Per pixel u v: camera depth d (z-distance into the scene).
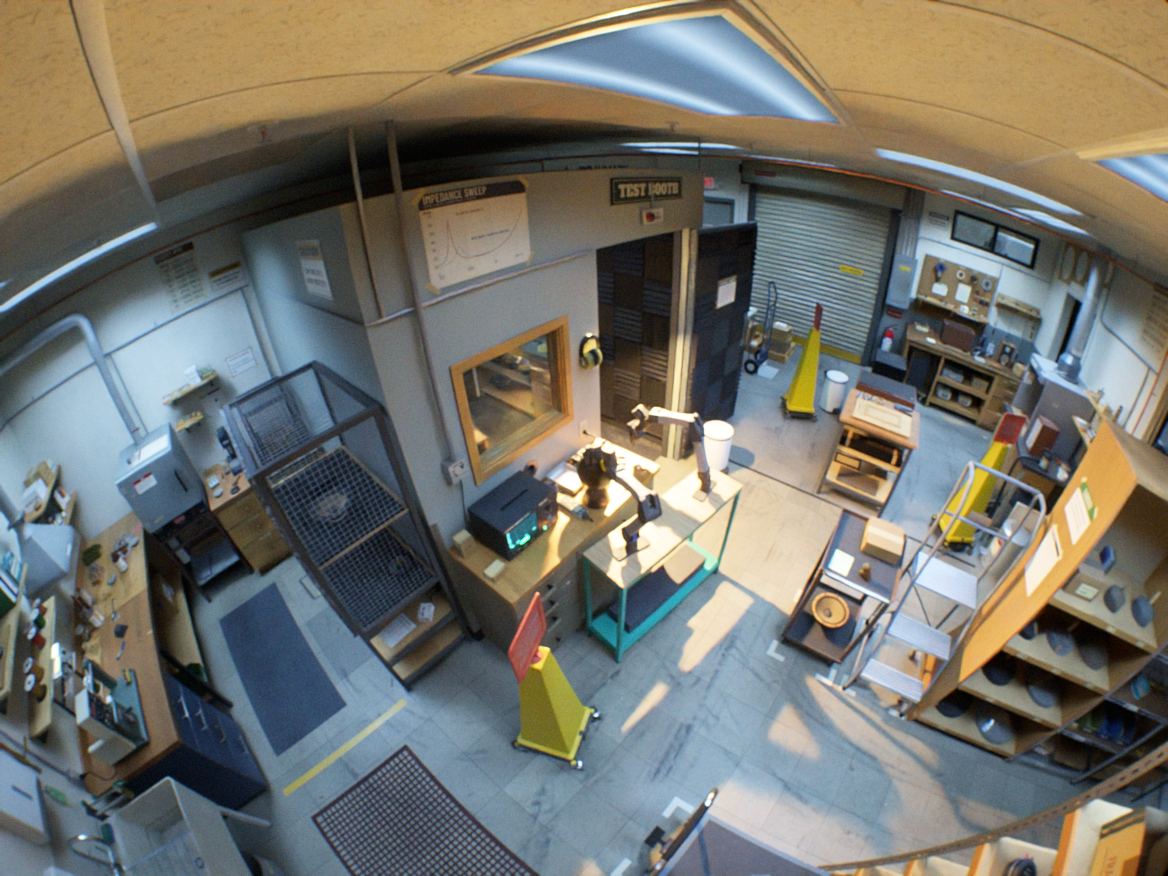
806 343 4.053
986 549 2.597
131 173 0.498
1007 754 1.208
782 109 1.017
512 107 1.191
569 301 2.108
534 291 1.901
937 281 4.172
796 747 1.787
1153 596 0.634
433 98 0.869
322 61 0.414
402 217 1.238
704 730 1.970
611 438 4.281
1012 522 2.302
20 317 1.196
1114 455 0.755
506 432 4.458
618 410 4.296
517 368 4.679
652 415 2.287
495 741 1.986
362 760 1.822
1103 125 0.175
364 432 1.820
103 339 1.839
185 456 2.521
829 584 2.667
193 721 1.320
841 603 2.263
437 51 0.508
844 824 1.344
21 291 0.790
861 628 2.328
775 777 1.670
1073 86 0.154
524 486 2.091
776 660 2.265
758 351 5.476
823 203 4.764
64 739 0.691
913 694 1.660
